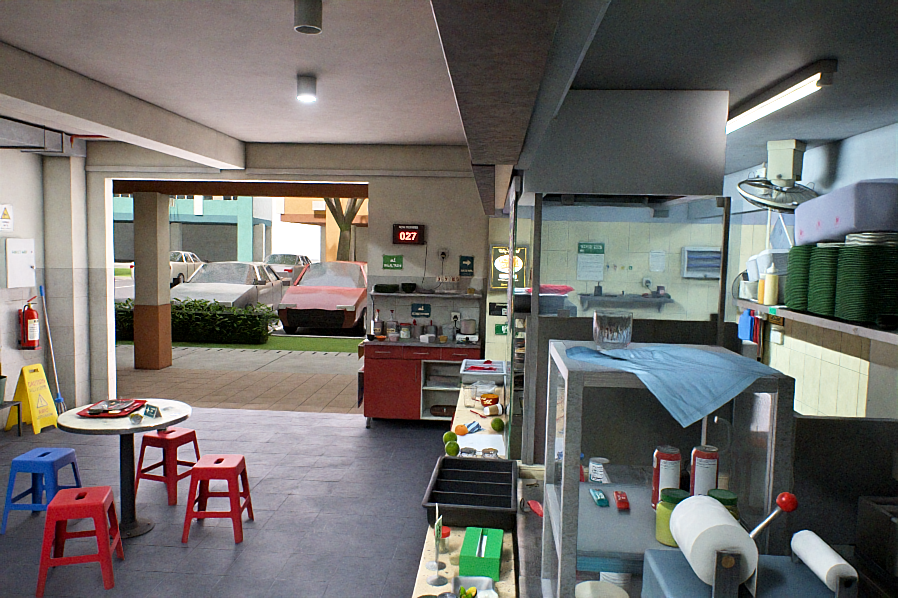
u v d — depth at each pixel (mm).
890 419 2133
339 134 6124
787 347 4245
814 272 3312
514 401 4250
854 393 3449
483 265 6717
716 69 2297
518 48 906
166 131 5155
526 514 2372
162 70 3942
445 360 6426
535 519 2330
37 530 4106
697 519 1134
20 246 6208
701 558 1097
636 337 2717
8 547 3874
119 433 3753
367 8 2822
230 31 3176
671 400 1345
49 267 6777
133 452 4116
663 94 2604
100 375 7102
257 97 4624
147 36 3285
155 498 4654
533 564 1999
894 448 2118
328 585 3530
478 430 3509
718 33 1917
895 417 3094
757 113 2694
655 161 2625
